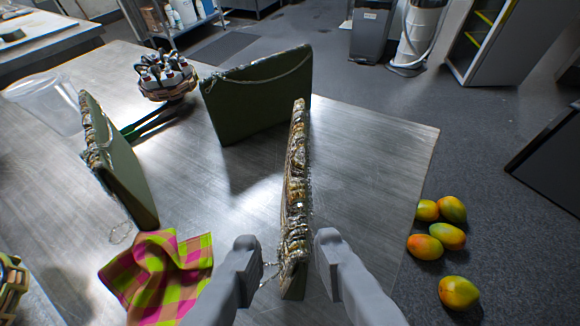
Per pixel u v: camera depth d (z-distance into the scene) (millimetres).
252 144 562
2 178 559
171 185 501
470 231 1219
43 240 441
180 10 2826
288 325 322
